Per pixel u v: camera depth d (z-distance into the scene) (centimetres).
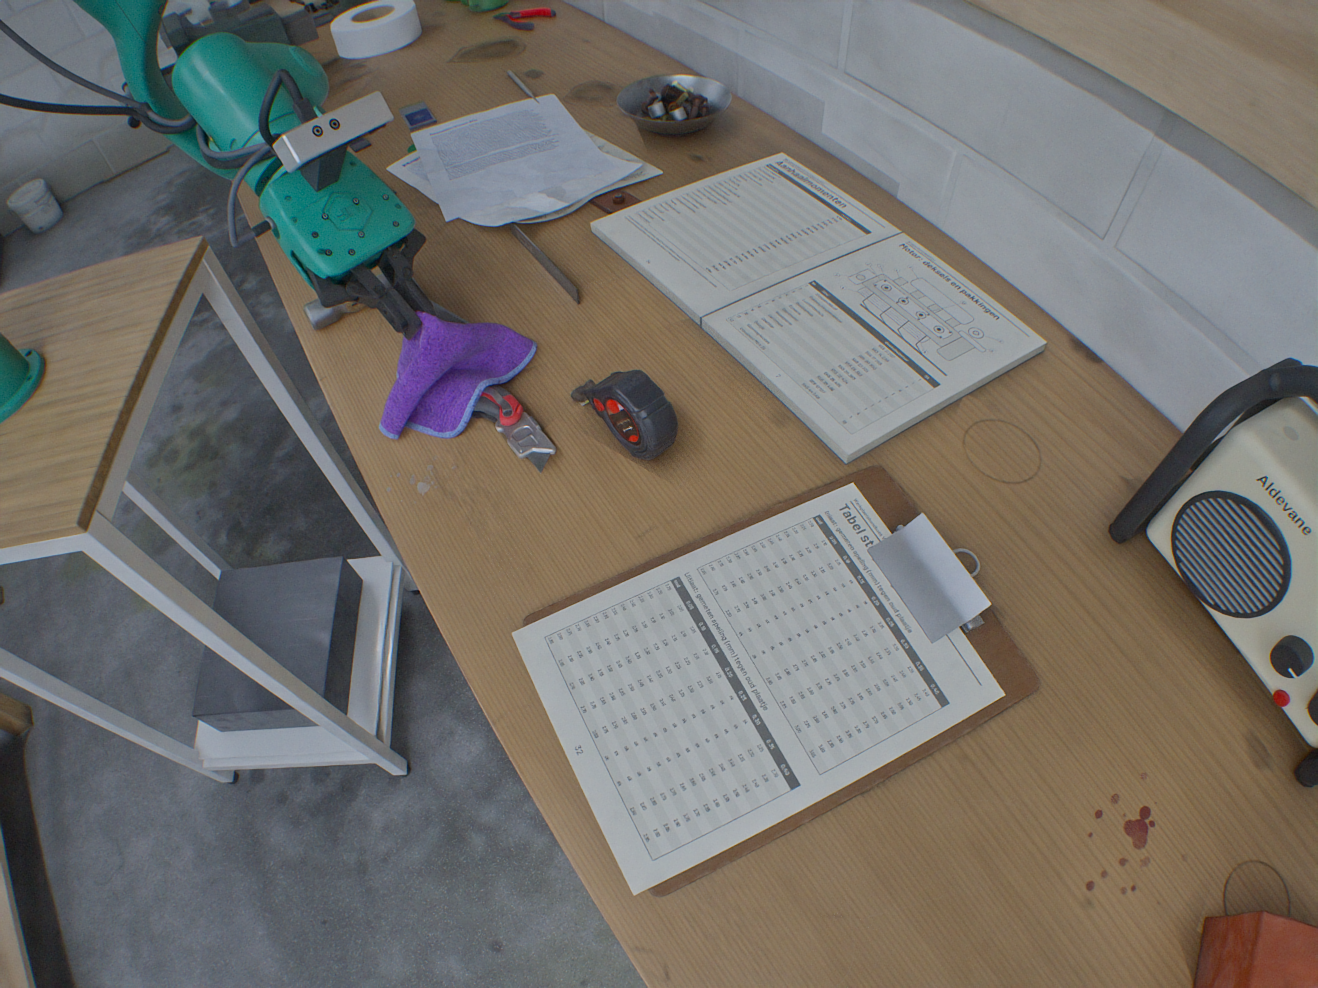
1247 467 42.2
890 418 60.1
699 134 83.5
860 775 48.2
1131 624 53.0
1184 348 57.2
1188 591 54.2
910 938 44.0
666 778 48.4
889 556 54.8
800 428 61.3
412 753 142.4
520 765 49.3
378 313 69.5
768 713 50.2
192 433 182.2
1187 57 38.8
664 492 58.6
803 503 57.6
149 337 66.4
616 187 76.6
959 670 51.2
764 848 46.7
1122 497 58.2
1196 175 46.8
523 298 69.4
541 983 123.8
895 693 50.6
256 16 88.0
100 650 153.4
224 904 128.8
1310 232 41.5
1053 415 62.1
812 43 72.6
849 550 55.6
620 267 71.1
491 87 92.2
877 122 72.6
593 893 45.6
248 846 134.0
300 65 50.2
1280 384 40.3
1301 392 39.2
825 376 62.2
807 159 80.5
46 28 197.4
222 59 43.1
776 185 75.7
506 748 49.8
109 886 129.5
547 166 79.8
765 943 44.1
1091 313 64.2
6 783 138.7
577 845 46.9
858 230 71.9
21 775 139.7
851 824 47.2
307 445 109.3
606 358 65.3
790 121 84.3
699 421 61.7
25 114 216.2
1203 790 47.2
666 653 52.2
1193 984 41.5
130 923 126.4
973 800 47.6
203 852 133.2
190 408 186.6
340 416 63.4
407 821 136.6
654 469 59.6
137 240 230.5
